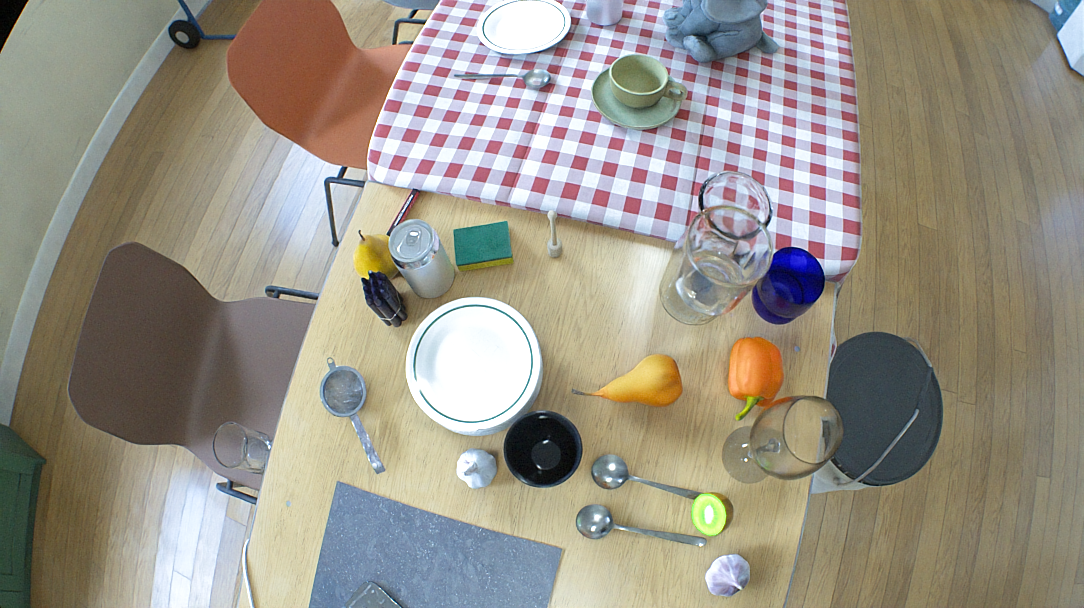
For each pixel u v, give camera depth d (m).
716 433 0.748
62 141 1.506
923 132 1.789
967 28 2.031
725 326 0.793
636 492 0.725
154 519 1.355
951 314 1.567
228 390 1.051
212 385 1.054
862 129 1.777
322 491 0.719
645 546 0.703
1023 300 1.586
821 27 0.977
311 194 1.686
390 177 0.858
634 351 0.782
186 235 1.652
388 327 0.792
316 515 0.709
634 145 0.879
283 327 1.089
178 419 0.991
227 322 1.094
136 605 1.258
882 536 1.368
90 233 1.672
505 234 0.809
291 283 1.592
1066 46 2.020
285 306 1.102
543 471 0.722
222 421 1.030
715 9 0.819
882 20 1.986
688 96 0.915
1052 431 1.440
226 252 1.628
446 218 0.844
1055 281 1.612
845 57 0.944
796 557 0.695
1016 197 1.720
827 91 0.919
